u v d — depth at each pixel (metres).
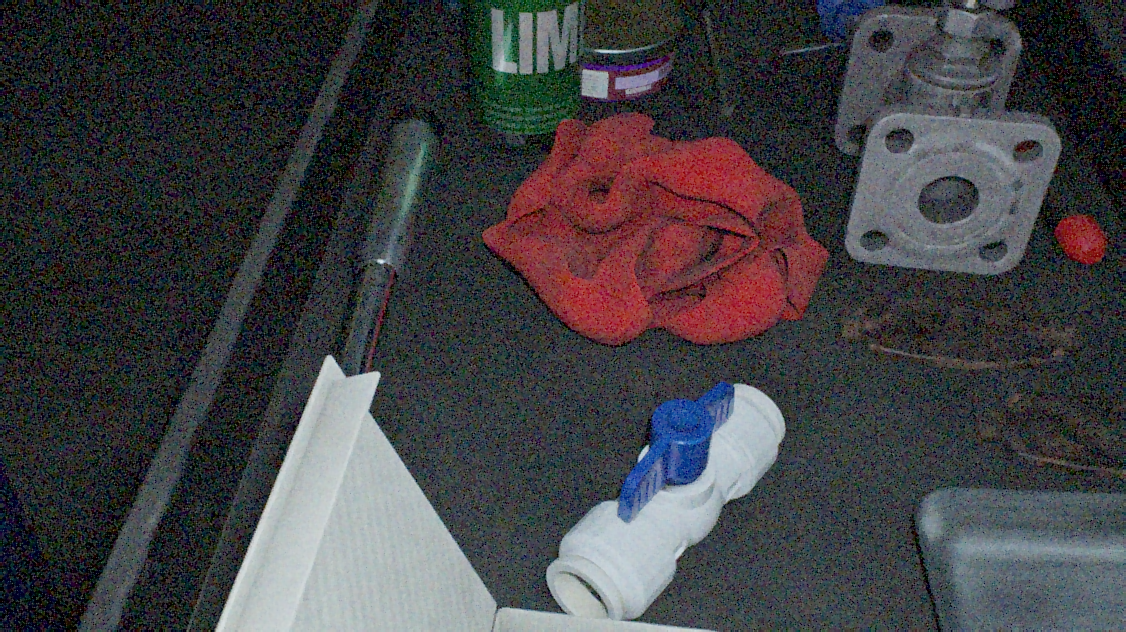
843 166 0.658
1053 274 0.584
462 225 0.607
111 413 1.663
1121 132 0.633
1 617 1.208
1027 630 0.410
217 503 0.444
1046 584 0.426
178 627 0.409
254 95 2.367
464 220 0.610
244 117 2.300
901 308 0.550
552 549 0.445
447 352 0.530
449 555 0.343
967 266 0.580
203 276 1.909
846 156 0.666
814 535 0.453
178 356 1.758
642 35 0.695
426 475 0.473
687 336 0.525
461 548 0.444
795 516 0.460
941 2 0.827
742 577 0.437
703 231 0.528
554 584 0.411
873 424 0.500
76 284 1.886
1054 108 0.714
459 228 0.605
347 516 0.293
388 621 0.302
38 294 1.865
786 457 0.484
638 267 0.535
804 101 0.698
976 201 0.556
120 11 2.650
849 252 0.584
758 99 0.715
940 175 0.545
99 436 1.627
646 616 0.422
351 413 0.285
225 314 0.465
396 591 0.309
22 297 1.858
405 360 0.526
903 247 0.576
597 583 0.391
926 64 0.562
